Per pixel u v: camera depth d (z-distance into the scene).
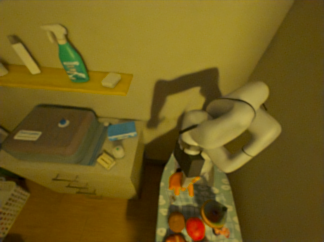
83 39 0.683
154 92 0.905
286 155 0.503
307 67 0.454
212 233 0.638
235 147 0.859
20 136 0.806
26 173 0.980
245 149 0.488
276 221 0.521
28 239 1.260
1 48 0.747
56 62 0.789
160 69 0.778
